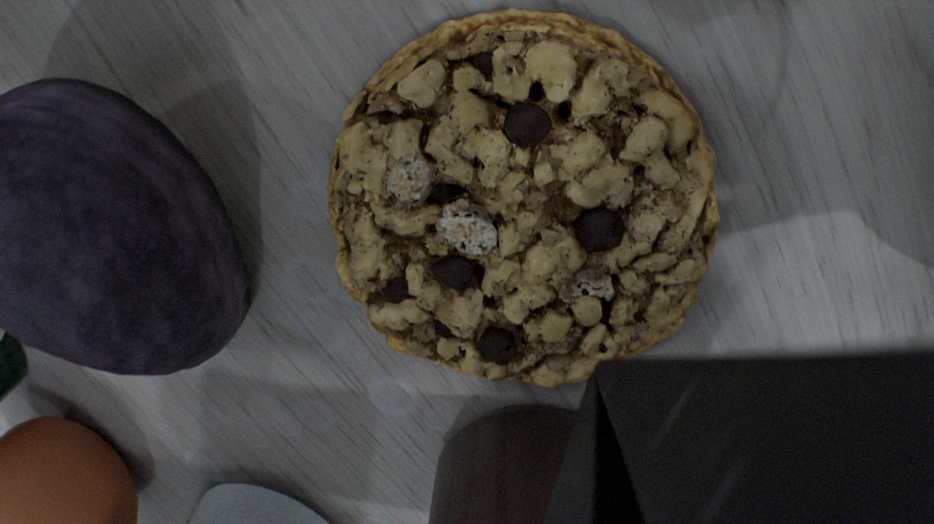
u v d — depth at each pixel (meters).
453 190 0.120
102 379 0.173
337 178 0.120
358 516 0.187
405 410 0.161
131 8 0.113
